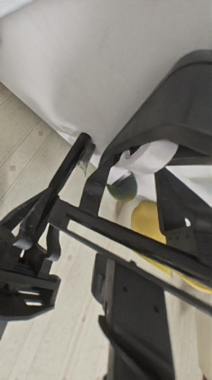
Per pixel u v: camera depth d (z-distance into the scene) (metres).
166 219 0.104
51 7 0.088
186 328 0.481
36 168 0.252
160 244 0.075
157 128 0.063
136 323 0.058
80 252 0.282
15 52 0.142
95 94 0.129
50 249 0.125
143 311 0.060
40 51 0.123
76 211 0.099
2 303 0.087
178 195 0.090
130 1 0.066
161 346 0.053
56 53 0.115
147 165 0.094
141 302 0.062
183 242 0.079
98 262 0.136
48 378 0.222
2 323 0.092
